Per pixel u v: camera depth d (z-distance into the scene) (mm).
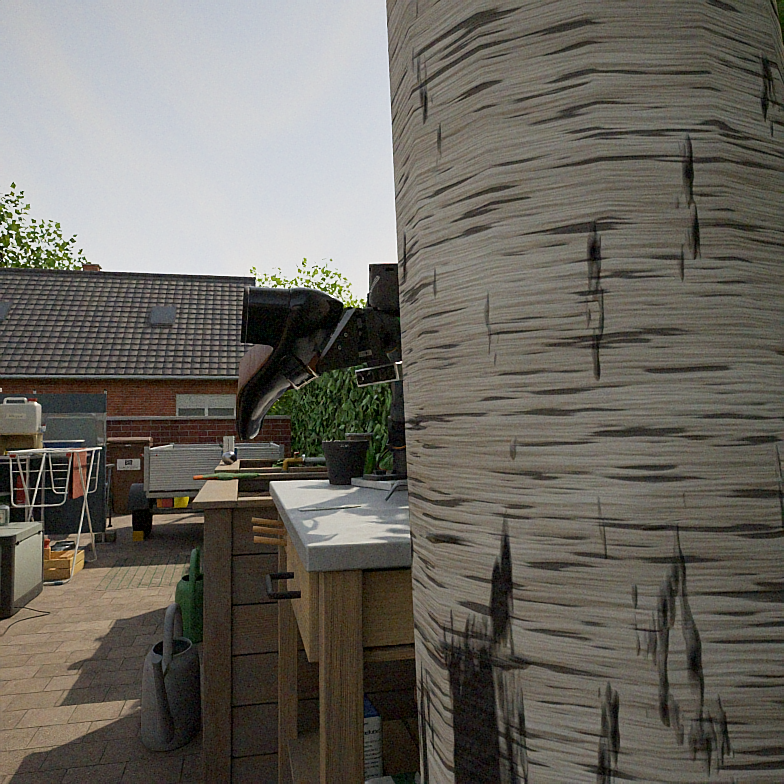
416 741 1597
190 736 2101
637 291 345
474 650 377
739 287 346
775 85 387
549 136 369
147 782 1864
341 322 867
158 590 4131
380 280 943
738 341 342
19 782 1872
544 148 370
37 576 4005
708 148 356
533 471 355
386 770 1454
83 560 4836
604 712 329
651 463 334
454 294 401
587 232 355
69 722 2257
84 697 2470
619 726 325
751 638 322
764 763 315
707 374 339
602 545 337
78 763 1976
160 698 1920
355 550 737
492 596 368
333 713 731
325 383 6090
